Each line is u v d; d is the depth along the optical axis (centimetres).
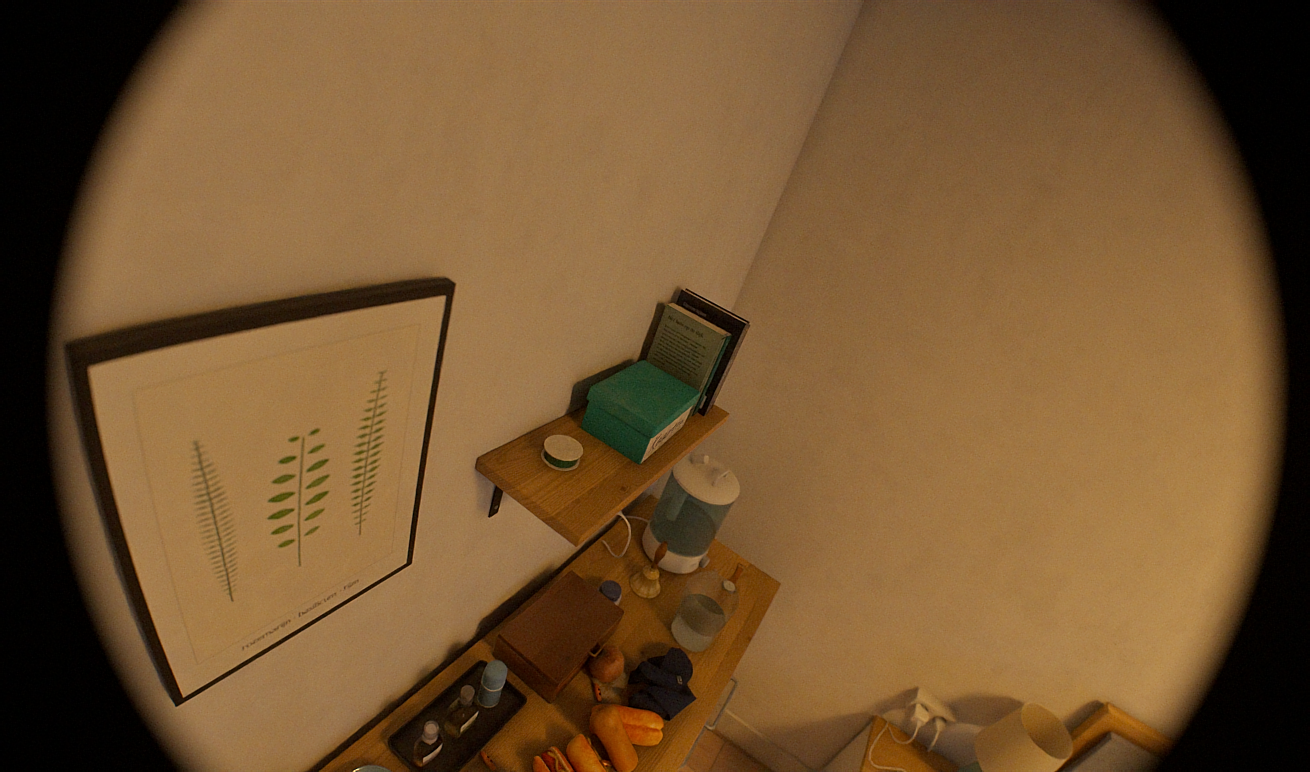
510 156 54.3
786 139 117.9
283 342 40.1
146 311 32.1
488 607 110.7
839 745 171.7
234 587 46.8
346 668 75.4
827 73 118.1
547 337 77.7
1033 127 105.1
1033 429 120.8
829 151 126.6
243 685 57.2
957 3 105.0
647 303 100.7
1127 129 96.4
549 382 84.9
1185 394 103.1
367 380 49.8
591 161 65.7
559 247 69.3
